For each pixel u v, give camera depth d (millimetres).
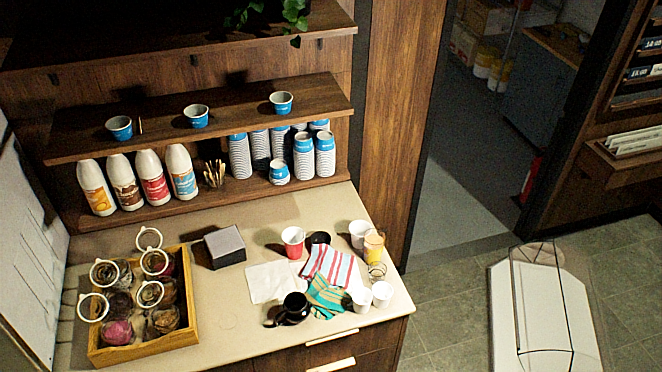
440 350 2607
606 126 2627
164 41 1357
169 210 1701
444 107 4458
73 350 1611
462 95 4624
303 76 1816
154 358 1595
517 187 3624
